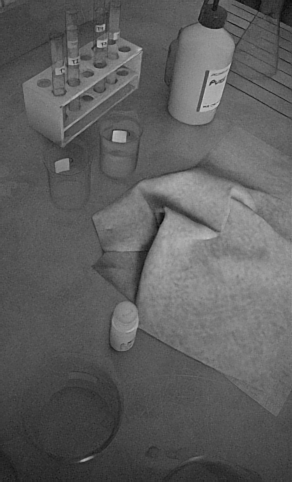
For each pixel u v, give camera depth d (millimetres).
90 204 502
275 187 550
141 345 399
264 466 337
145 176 540
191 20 812
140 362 388
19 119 583
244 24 826
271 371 393
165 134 594
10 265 439
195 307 427
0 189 501
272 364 396
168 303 426
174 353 398
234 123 626
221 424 358
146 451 338
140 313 414
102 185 523
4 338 388
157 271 430
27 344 387
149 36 757
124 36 748
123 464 329
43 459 324
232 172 559
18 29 643
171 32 774
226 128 617
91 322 409
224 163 568
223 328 415
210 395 374
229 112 641
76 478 317
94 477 320
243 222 483
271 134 619
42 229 472
